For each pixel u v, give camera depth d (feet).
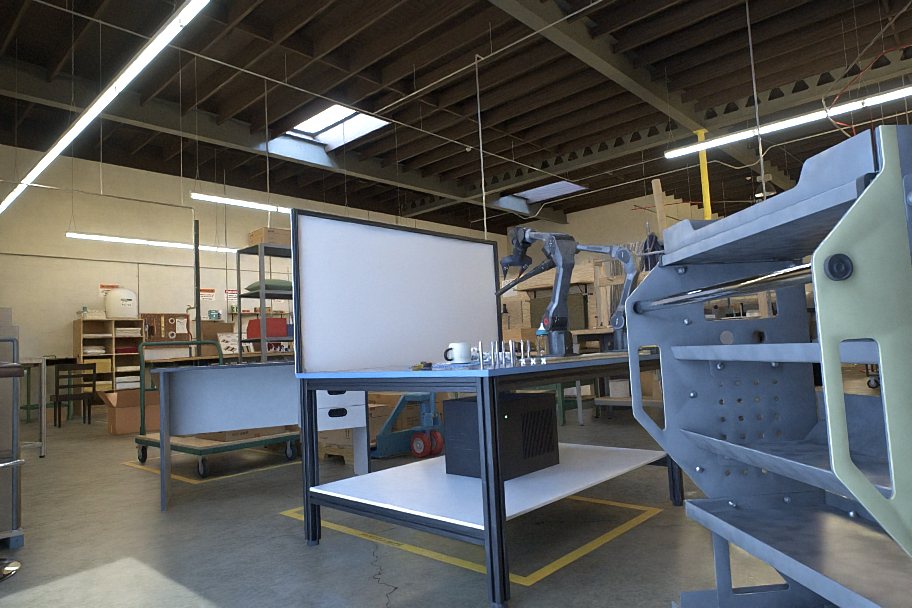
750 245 3.874
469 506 6.423
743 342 4.566
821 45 28.172
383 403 14.936
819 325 2.382
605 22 25.034
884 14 24.860
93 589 6.611
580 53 24.747
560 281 6.731
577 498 9.442
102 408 32.708
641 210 53.884
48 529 9.226
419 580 6.386
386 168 41.791
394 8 22.493
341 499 7.273
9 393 8.712
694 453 4.467
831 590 2.877
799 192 2.964
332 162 38.318
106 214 35.268
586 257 57.734
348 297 8.754
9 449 8.605
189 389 11.253
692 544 7.068
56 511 10.386
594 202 56.657
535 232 7.302
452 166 42.177
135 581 6.791
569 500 9.358
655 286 4.549
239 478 12.493
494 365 6.900
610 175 46.737
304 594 6.166
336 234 8.695
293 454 14.264
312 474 7.817
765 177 42.812
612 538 7.423
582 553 6.945
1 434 8.566
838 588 2.828
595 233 57.103
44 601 6.337
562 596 5.791
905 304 2.413
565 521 8.253
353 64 27.339
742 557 6.570
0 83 25.494
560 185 51.766
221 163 40.776
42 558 7.804
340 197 48.127
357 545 7.673
